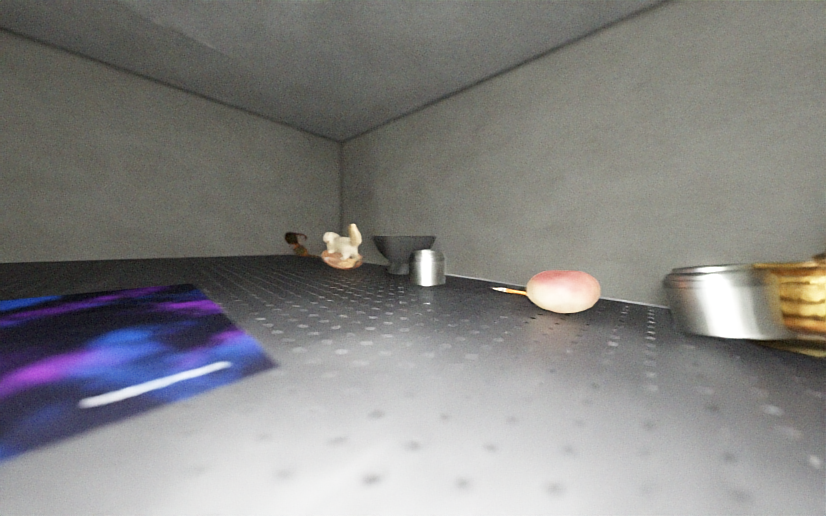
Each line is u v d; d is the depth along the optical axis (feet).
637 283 4.193
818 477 0.336
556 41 4.306
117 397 0.457
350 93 6.054
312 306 1.069
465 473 0.329
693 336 0.840
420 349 0.688
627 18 3.824
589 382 0.549
